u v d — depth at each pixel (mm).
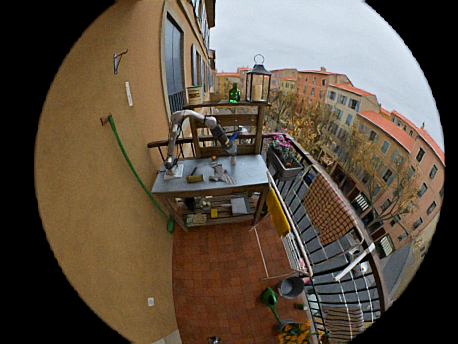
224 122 903
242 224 1443
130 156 683
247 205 1430
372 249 259
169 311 446
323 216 626
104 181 404
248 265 1045
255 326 464
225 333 384
